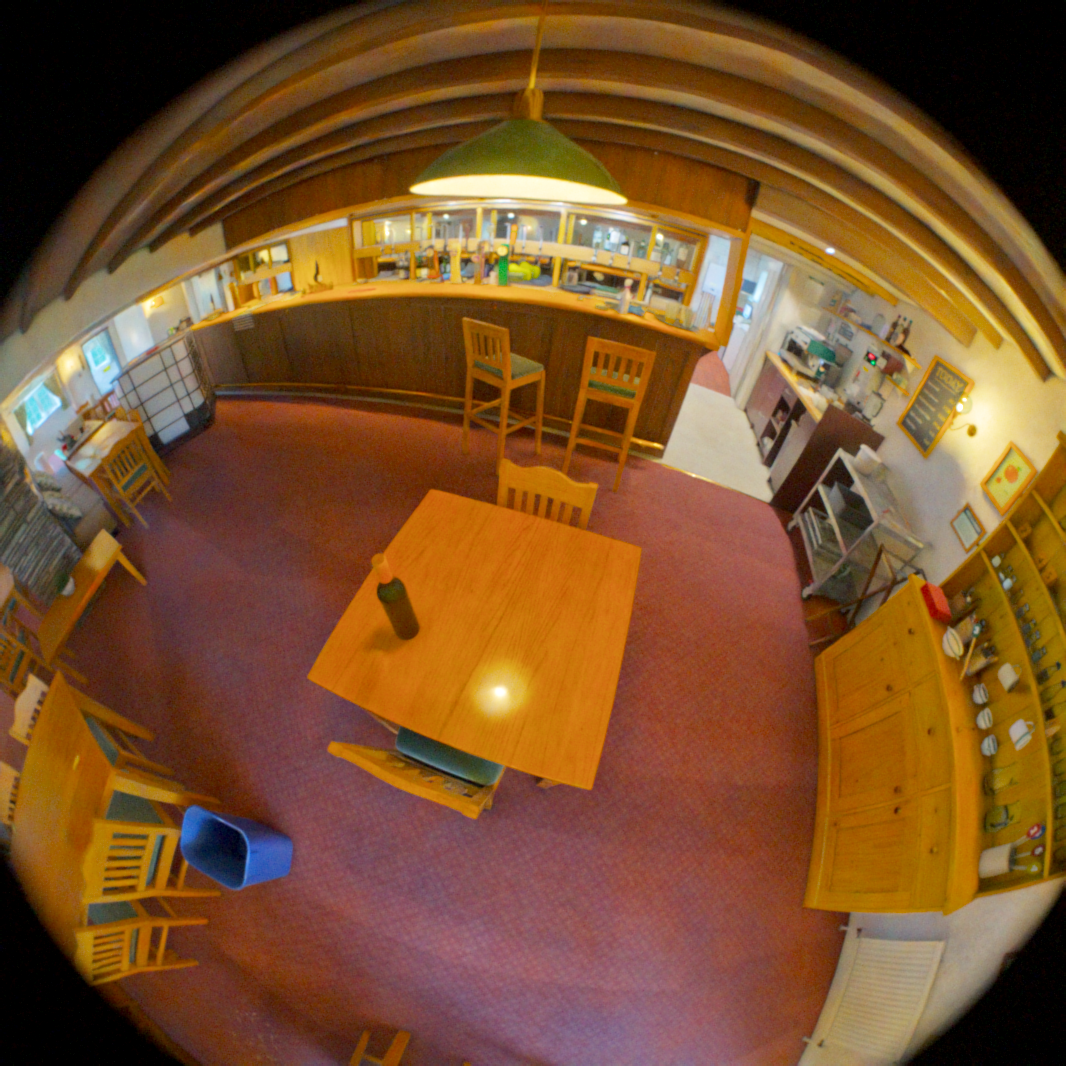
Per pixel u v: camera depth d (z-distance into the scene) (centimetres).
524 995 80.9
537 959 92.5
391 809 125.2
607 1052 60.2
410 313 237.6
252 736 130.1
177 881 59.8
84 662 116.0
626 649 181.9
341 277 339.4
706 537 237.6
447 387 290.7
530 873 116.3
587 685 92.3
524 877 115.0
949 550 117.8
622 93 42.3
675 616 196.5
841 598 193.6
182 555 183.0
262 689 144.8
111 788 48.0
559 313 215.5
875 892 66.6
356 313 242.2
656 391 244.4
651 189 114.7
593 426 258.0
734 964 86.1
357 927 90.4
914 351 136.5
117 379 153.5
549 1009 76.8
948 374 106.1
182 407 241.0
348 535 207.7
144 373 179.2
